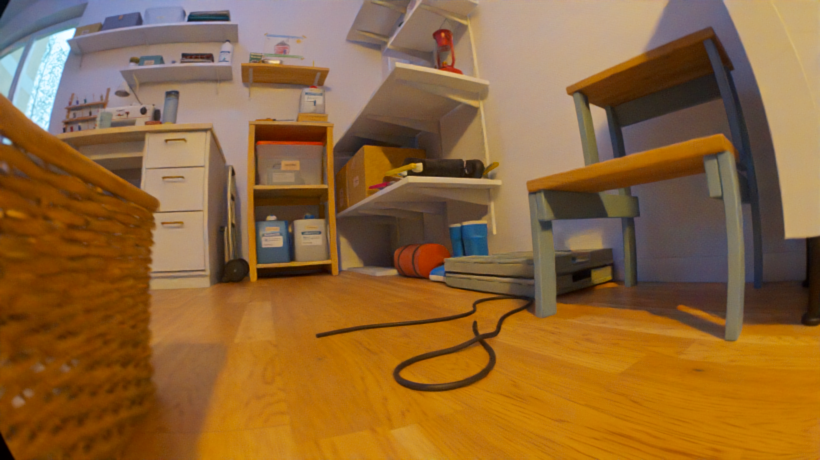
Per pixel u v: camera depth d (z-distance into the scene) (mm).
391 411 254
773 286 386
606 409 208
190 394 259
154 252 1169
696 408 166
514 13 1097
